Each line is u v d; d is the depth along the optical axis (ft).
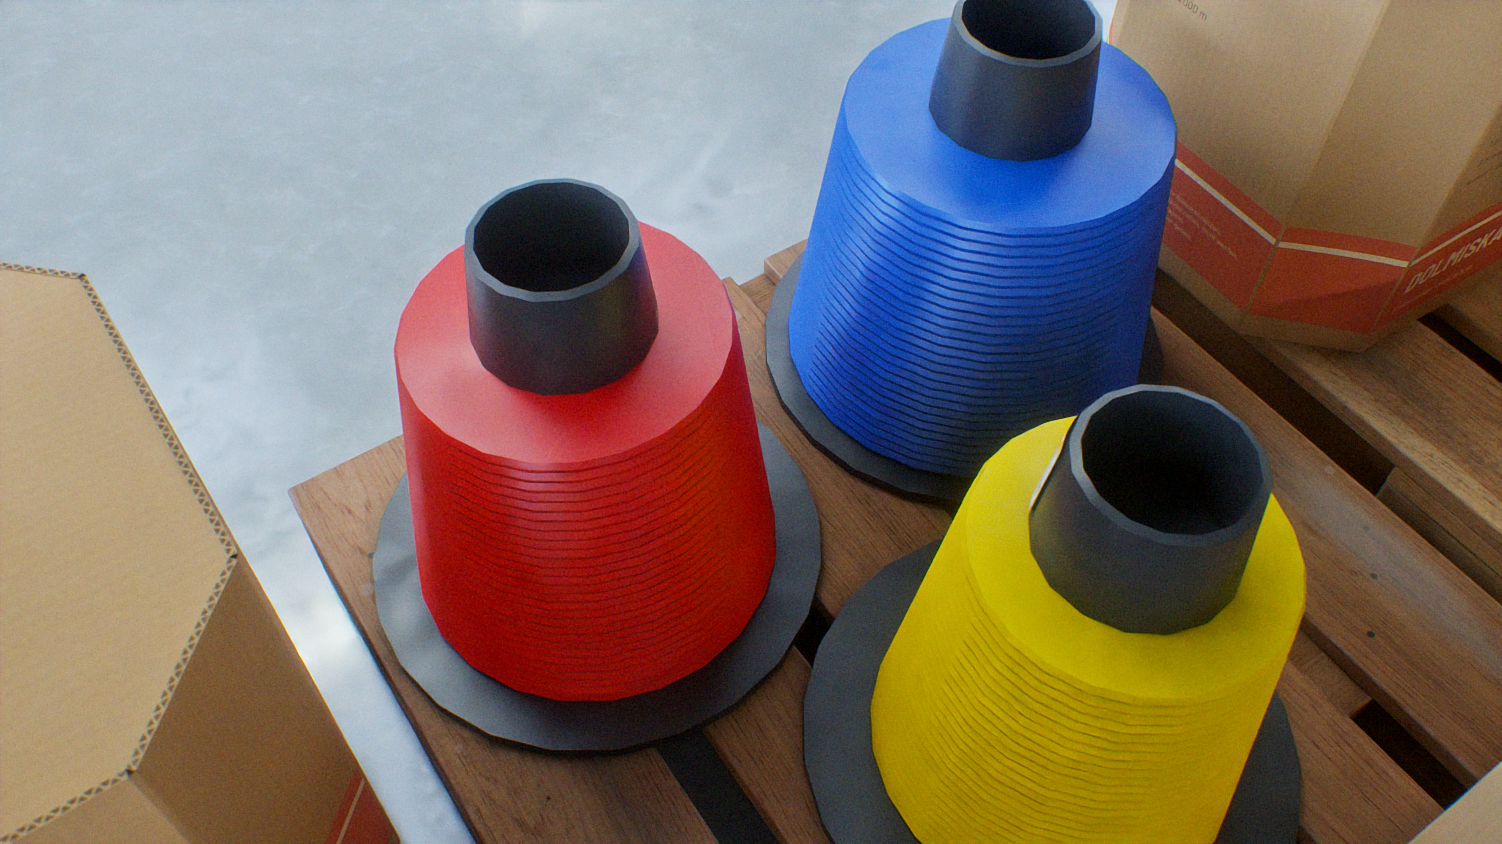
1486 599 3.609
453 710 3.346
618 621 3.128
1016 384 3.527
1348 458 4.396
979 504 2.664
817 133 5.500
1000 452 2.748
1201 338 4.719
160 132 5.477
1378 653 3.506
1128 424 2.559
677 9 6.022
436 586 3.311
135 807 1.967
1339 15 3.363
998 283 3.278
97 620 2.066
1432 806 3.249
